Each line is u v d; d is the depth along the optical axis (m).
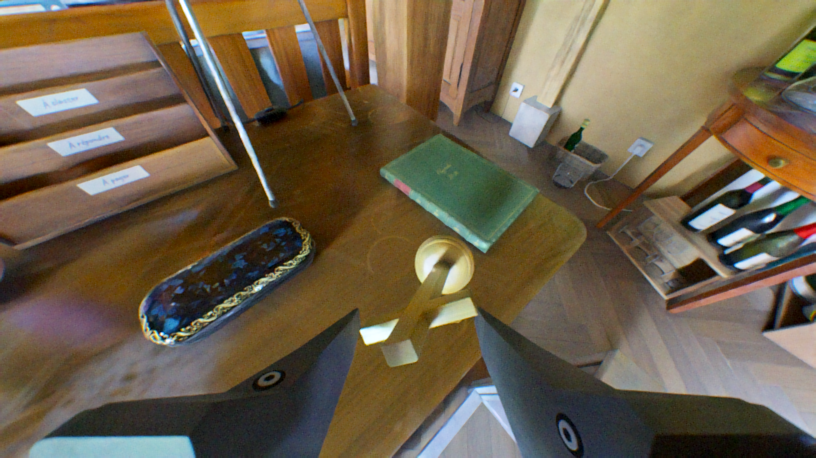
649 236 1.290
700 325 1.041
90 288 0.262
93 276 0.270
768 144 0.678
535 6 1.486
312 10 0.649
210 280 0.235
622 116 1.426
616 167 1.578
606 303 1.081
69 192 0.280
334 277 0.283
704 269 1.095
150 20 0.490
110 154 0.315
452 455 0.753
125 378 0.215
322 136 0.453
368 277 0.285
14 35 0.411
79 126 0.313
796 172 0.640
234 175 0.378
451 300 0.107
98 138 0.299
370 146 0.441
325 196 0.361
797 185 0.644
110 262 0.281
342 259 0.298
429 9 0.636
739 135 0.739
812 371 0.952
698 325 1.041
